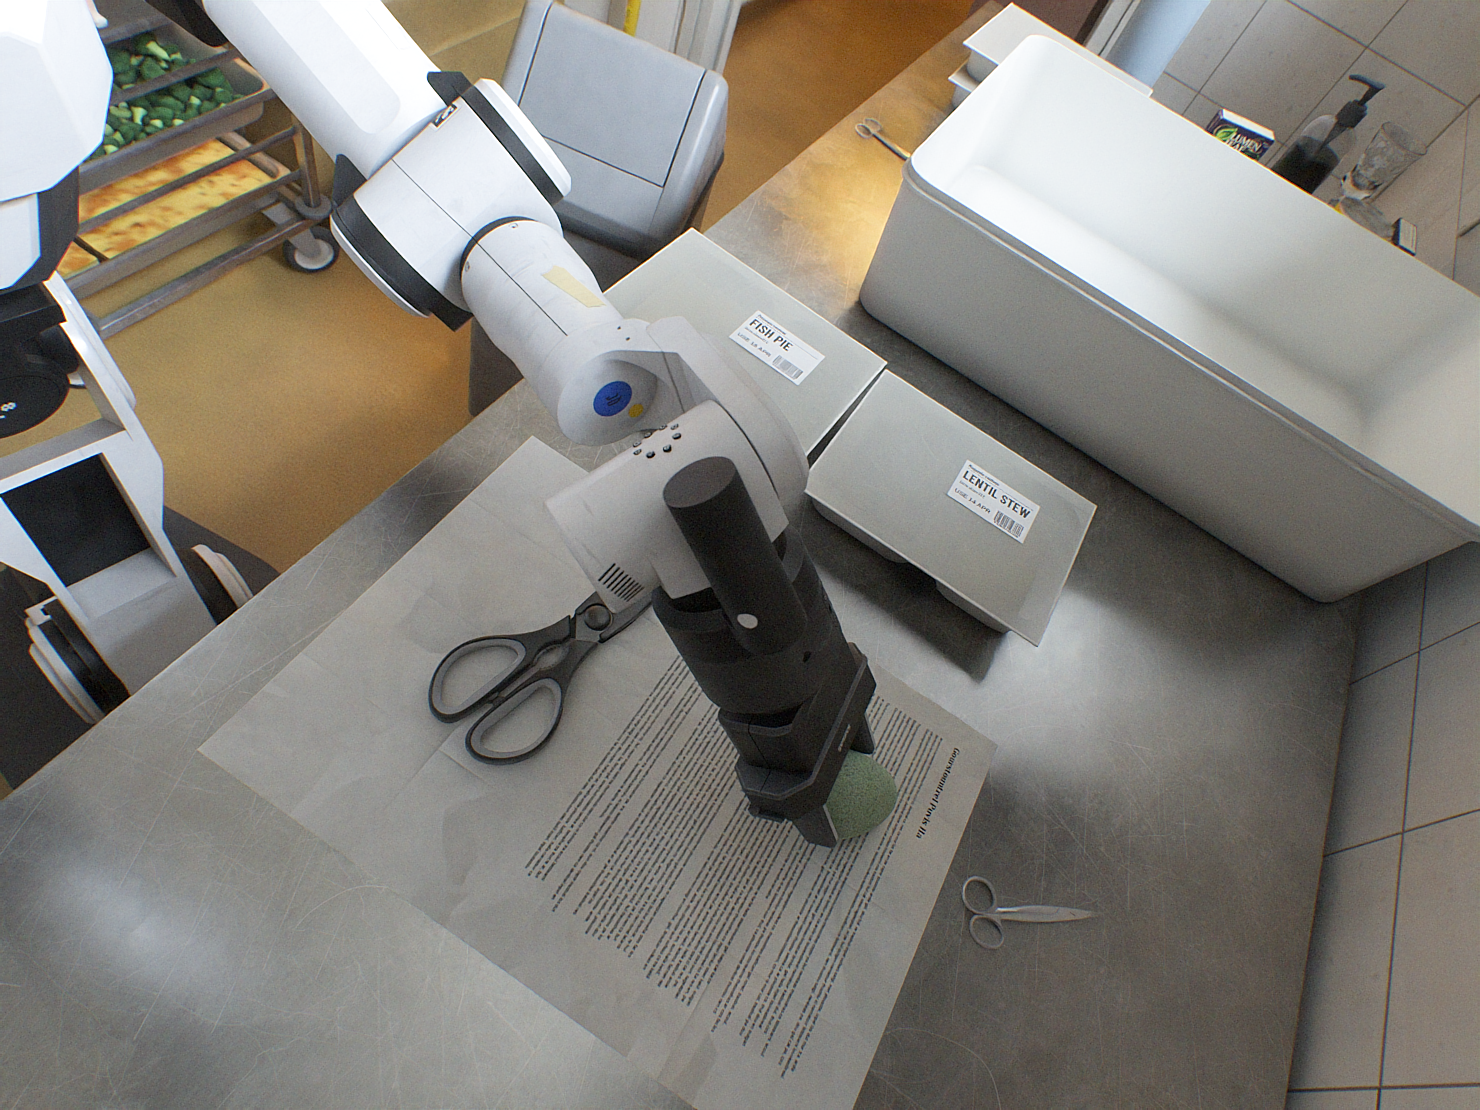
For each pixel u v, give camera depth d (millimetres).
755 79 3051
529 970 514
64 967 457
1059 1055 573
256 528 1709
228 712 542
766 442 414
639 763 597
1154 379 791
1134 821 681
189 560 963
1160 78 1828
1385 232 1118
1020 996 586
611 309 488
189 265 1988
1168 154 1013
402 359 2015
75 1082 435
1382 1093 564
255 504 1734
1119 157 1039
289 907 498
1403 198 1620
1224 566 861
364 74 520
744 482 414
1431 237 1382
